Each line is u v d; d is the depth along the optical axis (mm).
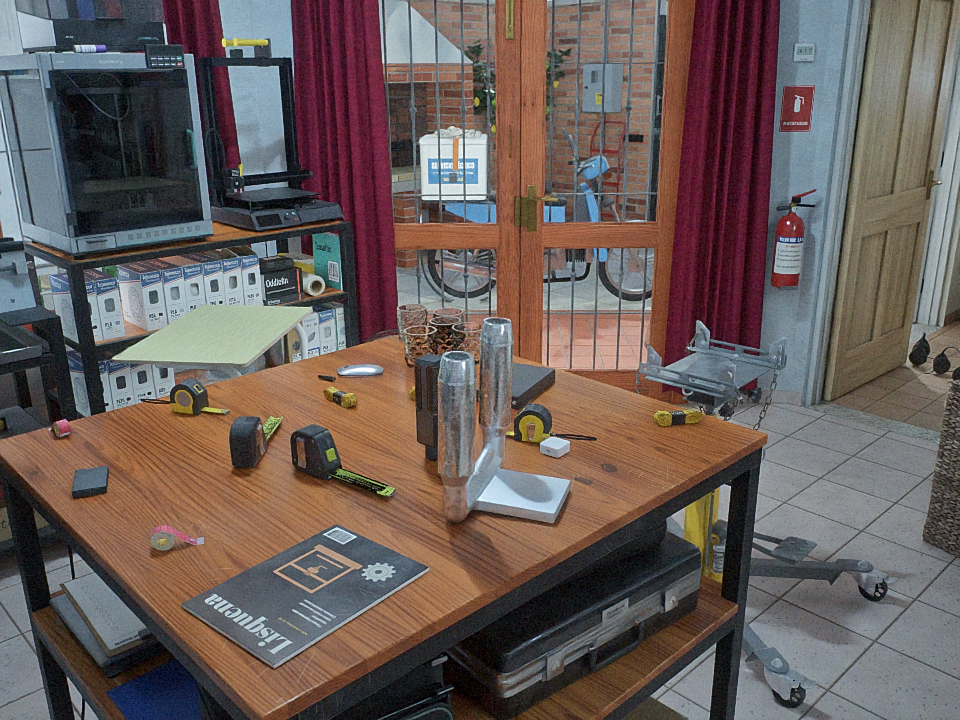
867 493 3372
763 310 4139
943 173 5271
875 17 3725
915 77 4072
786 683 2221
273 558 1252
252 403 1860
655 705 1900
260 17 3783
